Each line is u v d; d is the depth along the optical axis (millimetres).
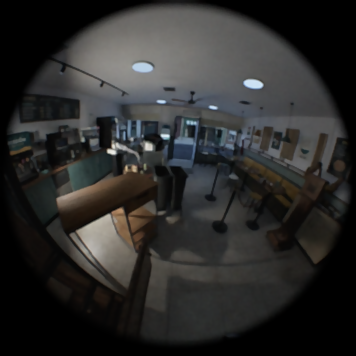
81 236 1294
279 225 1837
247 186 3645
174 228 1843
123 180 1253
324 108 783
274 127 2722
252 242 1535
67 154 1872
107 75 1405
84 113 2439
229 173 4404
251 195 2214
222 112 4516
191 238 1667
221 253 1396
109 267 1013
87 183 2412
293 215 1214
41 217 1053
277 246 1254
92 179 2612
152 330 440
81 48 540
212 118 4756
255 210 2374
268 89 1270
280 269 945
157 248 1439
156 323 515
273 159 2848
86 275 305
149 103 4315
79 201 785
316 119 1214
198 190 3141
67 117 1873
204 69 1274
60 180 1544
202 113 4693
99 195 924
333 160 930
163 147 3789
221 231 1793
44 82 835
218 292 852
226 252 1407
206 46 735
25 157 799
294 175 1997
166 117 4924
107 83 1745
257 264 1132
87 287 306
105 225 1643
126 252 1286
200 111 4737
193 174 4186
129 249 1342
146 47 801
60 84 1159
